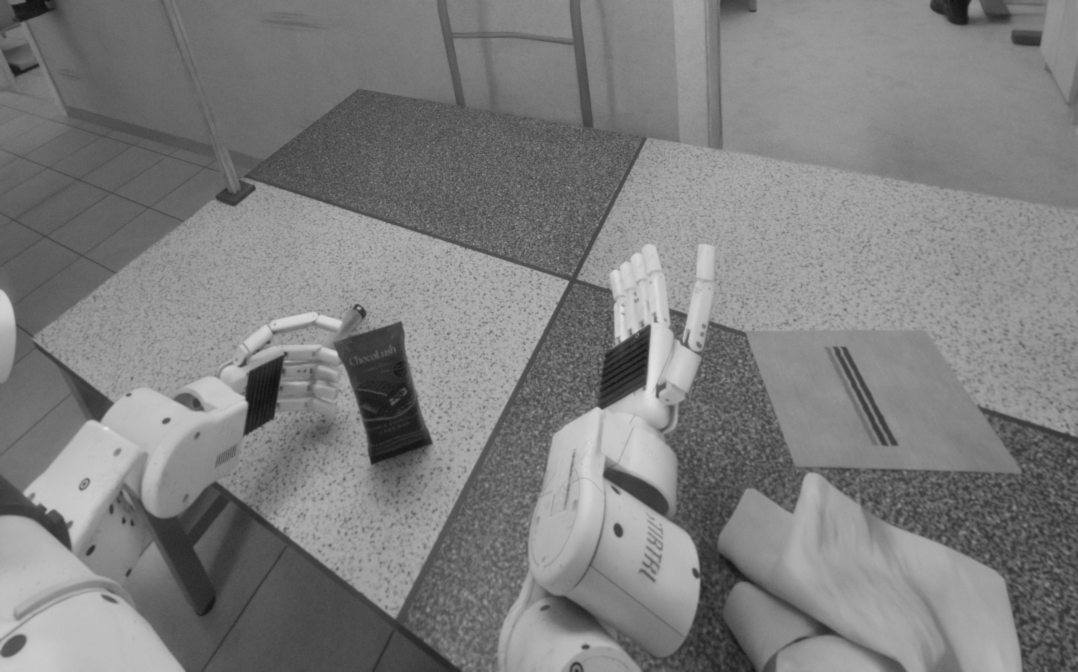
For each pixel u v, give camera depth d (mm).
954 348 744
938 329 769
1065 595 531
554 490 470
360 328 924
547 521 455
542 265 977
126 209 2719
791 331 798
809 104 2573
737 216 1003
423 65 2012
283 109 2535
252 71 2544
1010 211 918
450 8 1858
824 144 2322
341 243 1106
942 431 662
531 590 462
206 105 1225
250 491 730
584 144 1258
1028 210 914
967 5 2923
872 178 1030
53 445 1705
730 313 840
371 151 1371
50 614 237
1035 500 595
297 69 2378
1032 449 634
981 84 2499
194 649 1231
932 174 2085
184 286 1073
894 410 690
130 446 548
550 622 428
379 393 693
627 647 548
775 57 2974
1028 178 1996
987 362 722
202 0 2532
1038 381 693
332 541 666
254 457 767
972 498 605
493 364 830
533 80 1800
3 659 220
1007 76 2519
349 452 752
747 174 1091
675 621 409
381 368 682
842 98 2573
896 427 673
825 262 890
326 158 1376
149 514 1158
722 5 3630
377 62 2123
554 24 1687
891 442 661
